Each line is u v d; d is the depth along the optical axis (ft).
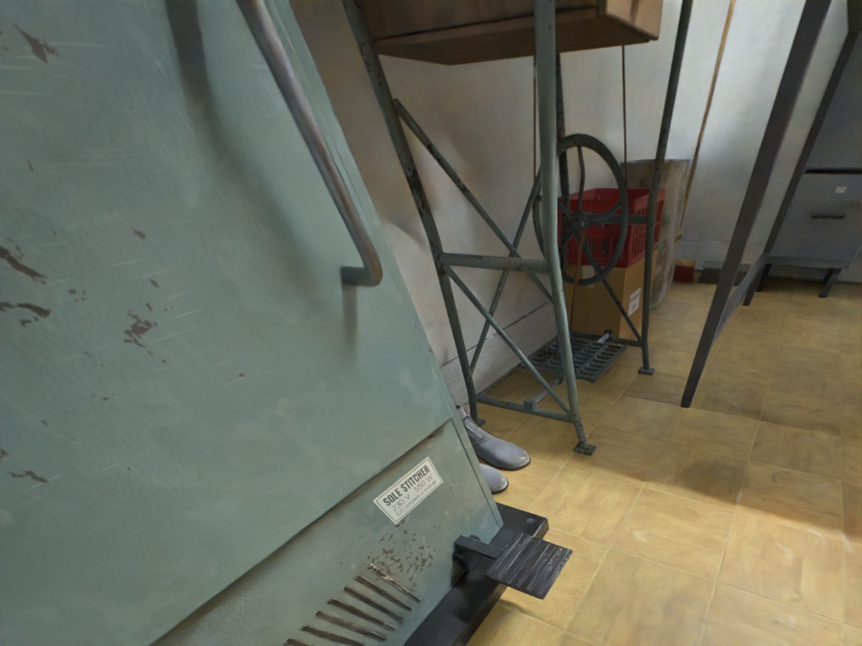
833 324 4.609
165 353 0.576
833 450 2.807
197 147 0.521
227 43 0.507
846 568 2.057
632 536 2.261
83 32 0.411
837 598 1.928
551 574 1.508
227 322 0.629
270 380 0.724
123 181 0.476
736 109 4.770
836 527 2.268
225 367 0.651
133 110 0.461
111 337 0.521
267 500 0.813
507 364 3.759
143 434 0.591
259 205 0.605
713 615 1.880
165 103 0.481
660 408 3.299
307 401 0.805
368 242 0.687
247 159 0.571
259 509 0.805
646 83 4.088
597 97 3.397
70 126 0.428
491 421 3.222
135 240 0.505
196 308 0.587
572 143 2.346
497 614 1.918
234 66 0.521
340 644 1.275
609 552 2.180
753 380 3.624
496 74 2.362
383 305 0.876
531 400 2.647
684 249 6.311
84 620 0.616
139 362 0.555
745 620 1.856
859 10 2.501
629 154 4.384
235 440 0.711
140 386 0.566
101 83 0.434
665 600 1.947
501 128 2.567
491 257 1.834
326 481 0.928
